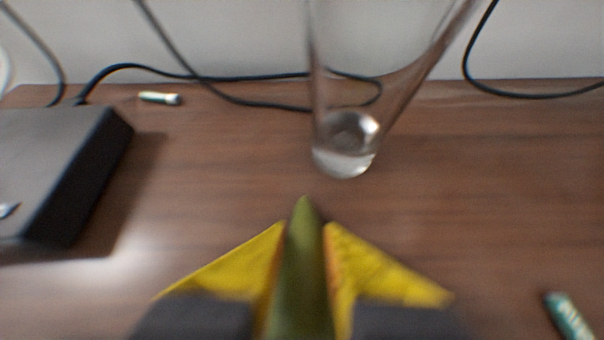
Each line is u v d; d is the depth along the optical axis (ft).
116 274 0.450
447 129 0.683
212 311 0.193
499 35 0.781
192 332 0.179
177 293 0.217
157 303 0.204
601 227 0.502
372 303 0.209
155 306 0.201
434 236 0.492
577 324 0.372
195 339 0.180
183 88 0.810
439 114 0.723
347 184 0.570
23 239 0.388
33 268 0.457
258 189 0.563
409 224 0.508
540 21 0.743
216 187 0.567
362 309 0.202
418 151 0.633
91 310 0.414
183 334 0.180
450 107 0.743
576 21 0.745
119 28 0.743
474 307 0.415
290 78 0.922
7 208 0.403
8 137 0.513
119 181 0.579
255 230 0.501
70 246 0.483
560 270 0.451
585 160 0.612
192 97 0.779
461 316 0.407
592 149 0.634
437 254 0.470
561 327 0.389
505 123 0.697
